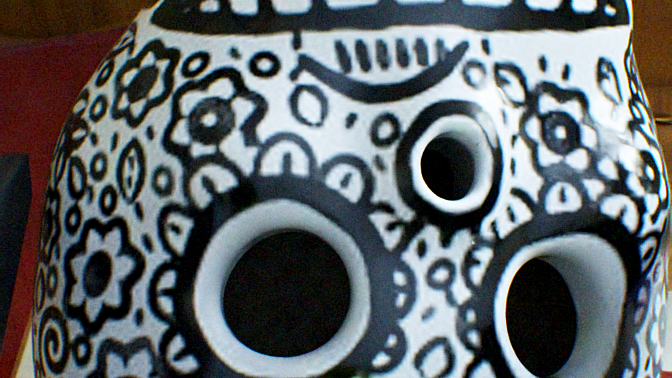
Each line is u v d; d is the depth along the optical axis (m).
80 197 0.175
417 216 0.162
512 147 0.167
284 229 0.166
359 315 0.162
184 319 0.164
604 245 0.171
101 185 0.172
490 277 0.166
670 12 0.941
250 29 0.167
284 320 0.221
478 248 0.165
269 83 0.164
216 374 0.163
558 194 0.169
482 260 0.165
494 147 0.164
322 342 0.223
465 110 0.164
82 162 0.176
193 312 0.164
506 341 0.166
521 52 0.169
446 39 0.166
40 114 0.887
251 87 0.164
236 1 0.168
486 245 0.166
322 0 0.165
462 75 0.165
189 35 0.171
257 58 0.166
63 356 0.174
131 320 0.167
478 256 0.165
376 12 0.165
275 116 0.163
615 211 0.171
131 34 0.179
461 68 0.165
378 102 0.164
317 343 0.222
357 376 0.161
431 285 0.164
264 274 0.220
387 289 0.163
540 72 0.170
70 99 0.897
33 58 0.929
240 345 0.164
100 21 1.025
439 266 0.164
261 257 0.220
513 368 0.166
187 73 0.167
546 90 0.171
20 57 0.931
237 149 0.161
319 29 0.165
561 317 0.212
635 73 0.185
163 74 0.170
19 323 0.801
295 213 0.163
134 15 1.016
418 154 0.162
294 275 0.222
